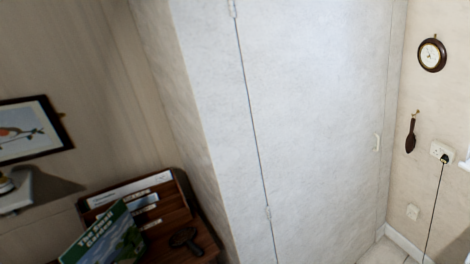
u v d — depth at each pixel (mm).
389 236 1874
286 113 855
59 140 785
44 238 827
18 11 661
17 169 739
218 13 605
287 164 930
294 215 1047
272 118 817
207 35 601
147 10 668
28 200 664
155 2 590
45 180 790
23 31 676
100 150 869
